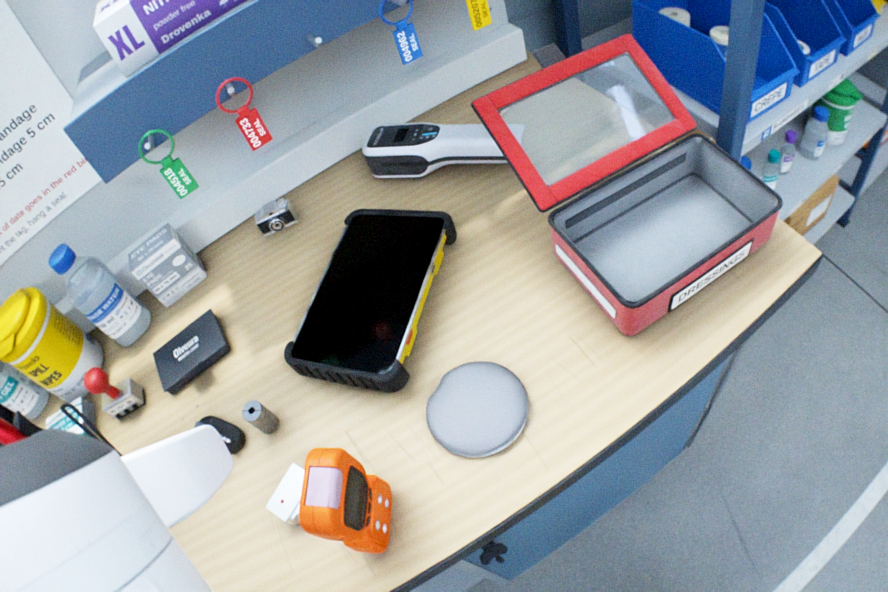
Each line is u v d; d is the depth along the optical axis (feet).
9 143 1.625
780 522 3.513
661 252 1.883
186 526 1.624
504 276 1.986
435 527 1.500
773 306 1.680
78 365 1.991
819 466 3.672
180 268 2.204
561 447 1.572
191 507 0.948
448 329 1.902
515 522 1.534
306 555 1.508
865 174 4.296
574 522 3.065
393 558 1.463
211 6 1.421
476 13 1.759
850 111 3.306
